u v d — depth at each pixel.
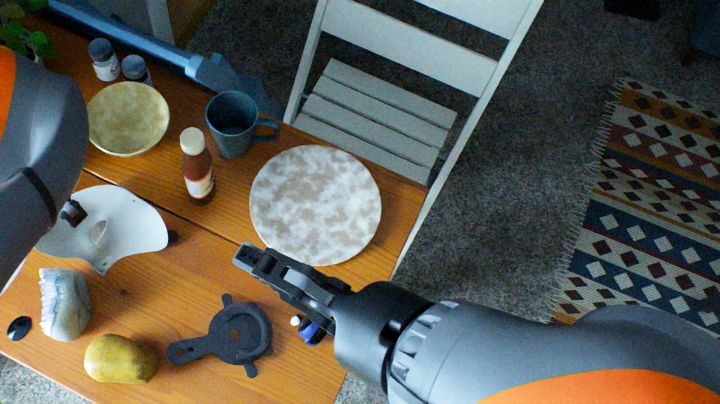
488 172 1.866
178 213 0.986
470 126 1.294
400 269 1.743
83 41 1.101
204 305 0.932
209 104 0.952
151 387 0.886
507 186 1.851
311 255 0.950
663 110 1.963
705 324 1.709
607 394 0.317
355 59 2.001
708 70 2.032
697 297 1.737
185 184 1.004
